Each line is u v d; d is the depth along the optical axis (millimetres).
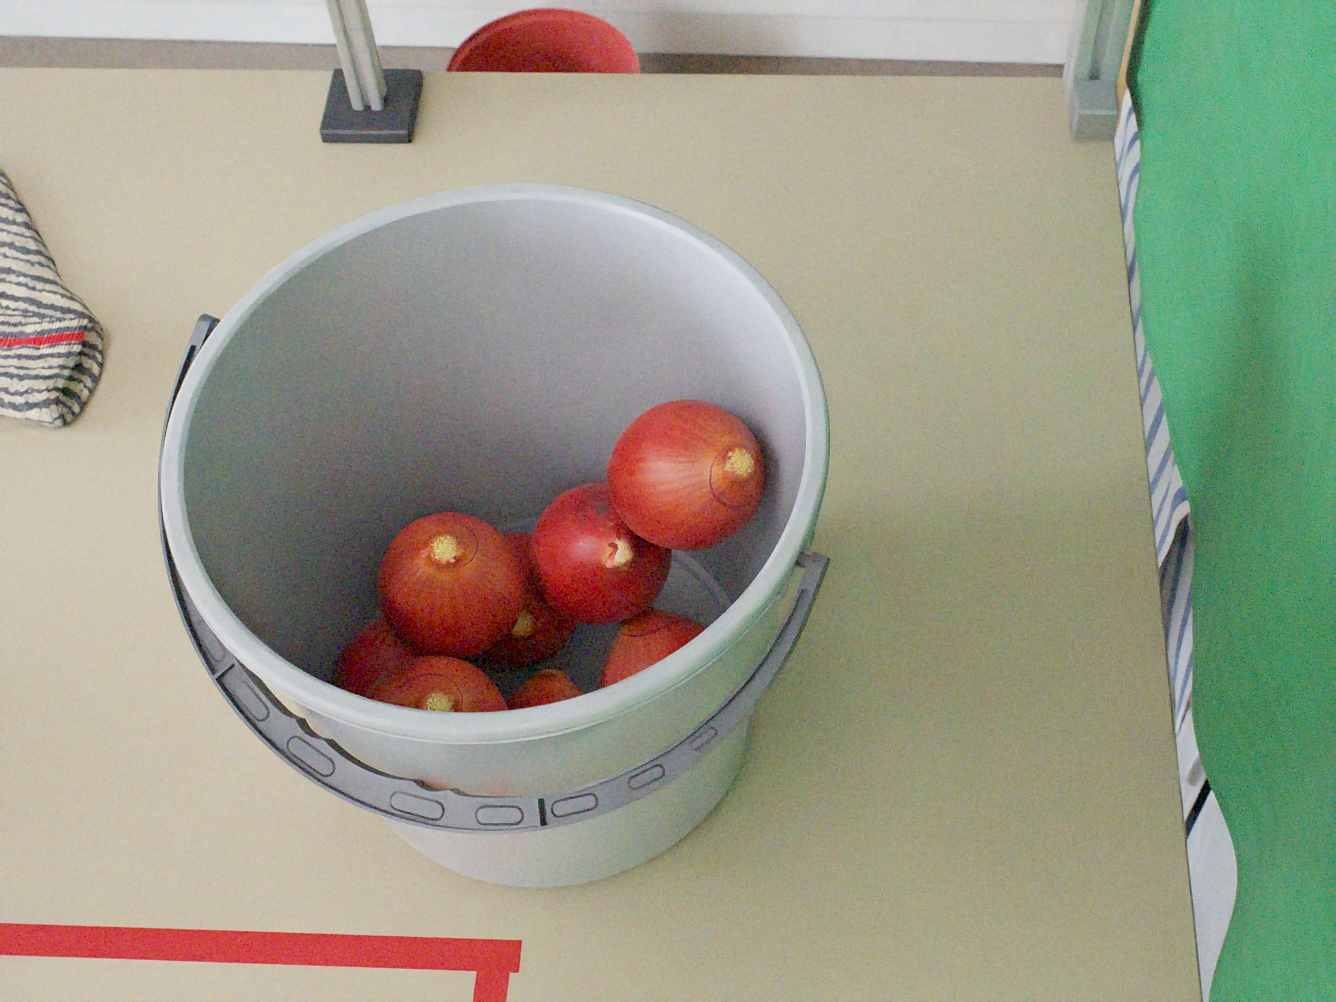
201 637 787
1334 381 706
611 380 914
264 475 841
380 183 1169
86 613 1000
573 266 857
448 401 923
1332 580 715
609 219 827
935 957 870
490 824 744
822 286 1104
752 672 717
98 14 2455
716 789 886
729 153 1169
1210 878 1444
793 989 865
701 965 873
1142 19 1136
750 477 808
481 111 1201
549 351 906
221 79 1230
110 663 981
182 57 2502
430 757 731
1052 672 952
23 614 1001
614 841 846
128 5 2437
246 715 778
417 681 820
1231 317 895
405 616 844
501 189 829
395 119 1184
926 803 914
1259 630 807
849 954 873
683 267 824
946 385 1058
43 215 1167
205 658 784
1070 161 1152
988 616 972
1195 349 963
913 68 2399
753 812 916
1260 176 832
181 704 965
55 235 1157
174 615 996
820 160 1162
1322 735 745
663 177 1160
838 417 1049
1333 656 727
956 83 1195
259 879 908
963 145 1164
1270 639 794
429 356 895
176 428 762
